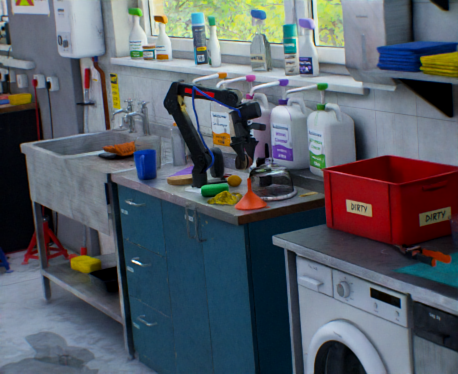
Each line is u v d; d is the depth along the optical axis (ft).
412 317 10.700
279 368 13.906
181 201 14.593
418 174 12.345
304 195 13.986
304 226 13.783
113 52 20.842
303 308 12.376
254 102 14.370
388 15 12.754
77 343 18.275
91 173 17.142
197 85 14.566
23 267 23.143
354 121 14.343
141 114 19.553
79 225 23.490
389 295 10.852
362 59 13.226
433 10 12.608
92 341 18.311
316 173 14.324
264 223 13.498
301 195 13.985
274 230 13.581
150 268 16.082
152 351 16.548
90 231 23.056
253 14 16.318
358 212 11.845
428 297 9.965
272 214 13.534
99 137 20.584
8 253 24.310
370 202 11.641
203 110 18.017
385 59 12.235
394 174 12.699
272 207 13.567
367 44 13.091
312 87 14.233
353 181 11.826
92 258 20.078
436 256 10.803
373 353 11.175
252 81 16.469
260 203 13.579
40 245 20.305
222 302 14.213
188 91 14.568
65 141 20.278
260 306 13.640
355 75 13.521
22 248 24.582
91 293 18.667
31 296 21.075
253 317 13.622
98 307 18.094
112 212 16.849
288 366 13.967
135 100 20.140
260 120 15.497
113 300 18.186
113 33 20.691
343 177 11.964
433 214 11.516
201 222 14.354
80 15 20.750
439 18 12.541
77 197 17.928
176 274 15.317
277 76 15.730
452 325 9.987
